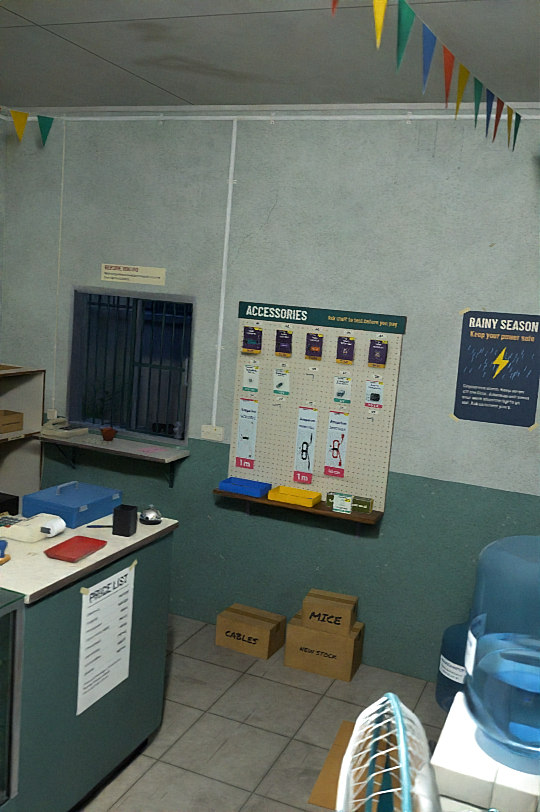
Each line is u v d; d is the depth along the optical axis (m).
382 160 3.652
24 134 4.406
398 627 3.860
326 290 3.822
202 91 3.661
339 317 3.786
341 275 3.785
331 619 3.763
